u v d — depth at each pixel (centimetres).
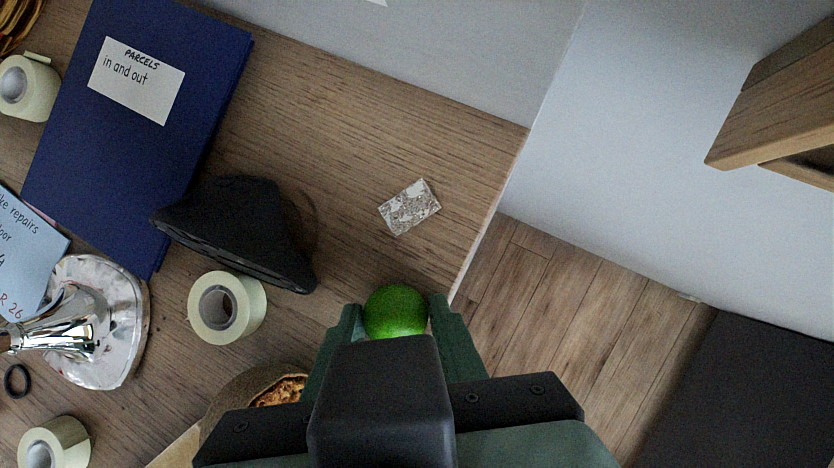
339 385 8.1
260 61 26.6
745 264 35.9
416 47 17.8
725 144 10.2
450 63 17.8
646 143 19.7
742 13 9.6
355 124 24.6
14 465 31.6
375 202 24.2
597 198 36.9
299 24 22.2
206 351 27.1
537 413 9.4
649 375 98.8
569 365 103.7
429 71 20.1
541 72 14.7
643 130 18.4
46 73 30.2
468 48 15.5
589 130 21.4
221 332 24.6
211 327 25.0
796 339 66.8
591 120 20.0
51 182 28.7
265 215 22.4
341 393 7.8
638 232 44.4
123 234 26.8
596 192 34.8
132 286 27.6
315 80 25.5
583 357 102.8
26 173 32.1
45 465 29.1
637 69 13.9
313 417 7.2
